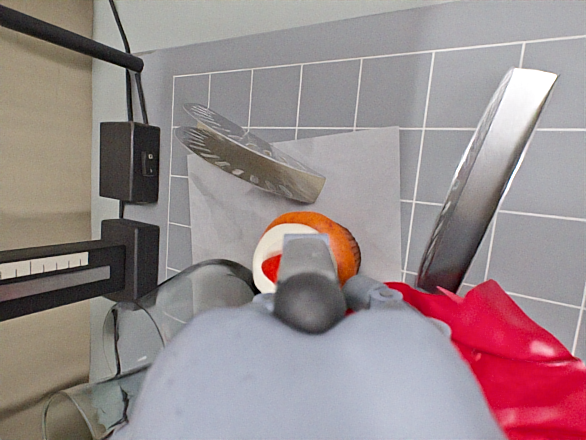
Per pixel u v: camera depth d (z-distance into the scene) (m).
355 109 0.256
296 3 0.301
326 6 0.287
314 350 0.069
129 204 0.400
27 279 0.285
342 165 0.264
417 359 0.064
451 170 0.226
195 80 0.335
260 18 0.321
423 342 0.067
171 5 0.377
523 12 0.201
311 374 0.063
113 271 0.350
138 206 0.392
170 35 0.381
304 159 0.280
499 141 0.211
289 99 0.284
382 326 0.071
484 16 0.211
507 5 0.205
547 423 0.183
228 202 0.324
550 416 0.183
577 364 0.196
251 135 0.292
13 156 0.416
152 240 0.367
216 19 0.347
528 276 0.209
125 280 0.364
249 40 0.300
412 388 0.060
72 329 0.507
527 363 0.205
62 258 0.306
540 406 0.187
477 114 0.217
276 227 0.226
